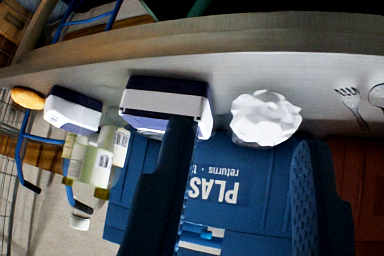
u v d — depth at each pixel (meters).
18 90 0.483
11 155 1.316
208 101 0.344
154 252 0.062
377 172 0.383
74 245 0.977
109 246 0.917
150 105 0.338
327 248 0.065
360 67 0.231
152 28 0.362
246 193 0.463
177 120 0.094
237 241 0.439
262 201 0.448
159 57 0.300
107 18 1.376
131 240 0.063
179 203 0.073
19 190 1.224
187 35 0.293
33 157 1.218
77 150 0.380
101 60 0.336
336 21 0.263
